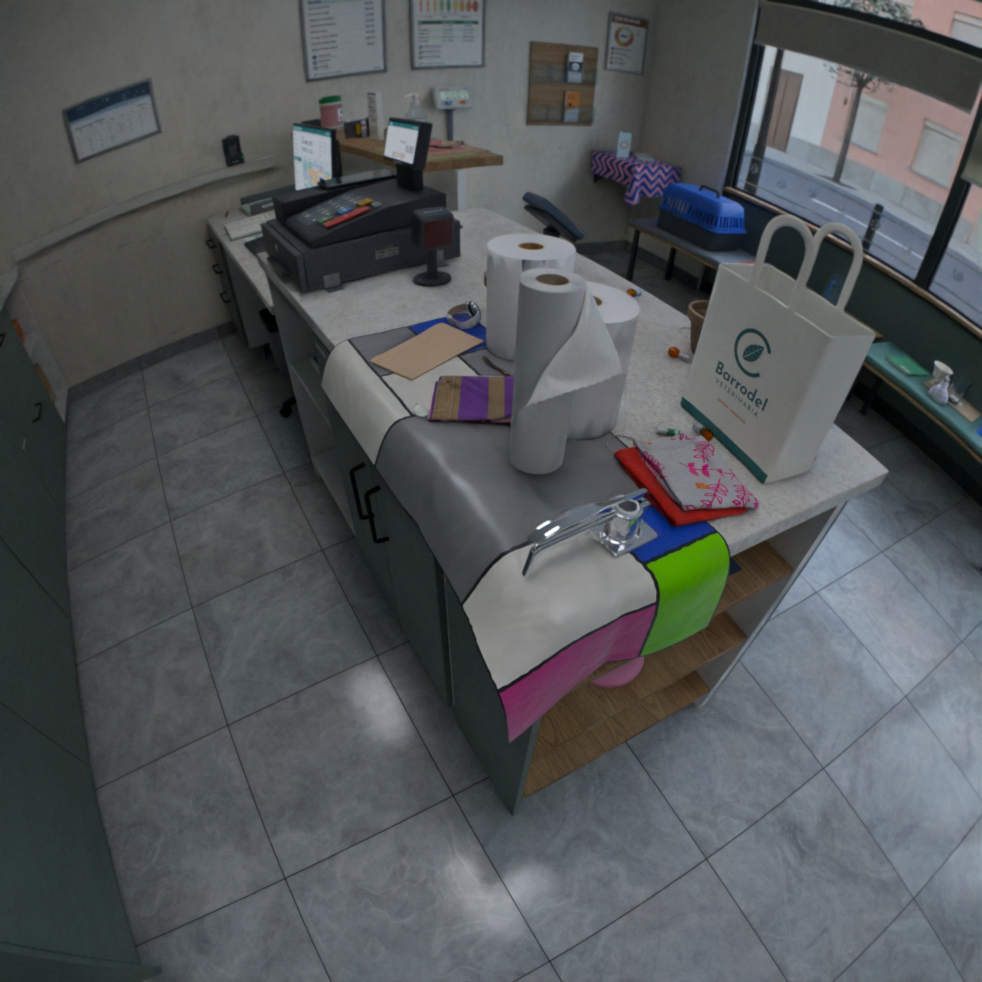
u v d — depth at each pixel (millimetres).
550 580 690
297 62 1679
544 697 746
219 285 2541
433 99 2146
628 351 731
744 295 664
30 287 1920
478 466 794
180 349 2711
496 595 707
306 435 1943
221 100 1687
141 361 2629
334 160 1399
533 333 607
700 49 1933
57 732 1276
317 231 1057
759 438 772
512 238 840
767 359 687
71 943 914
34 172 1461
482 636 700
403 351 967
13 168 1372
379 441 886
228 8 1259
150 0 1036
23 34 841
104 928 1071
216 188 2081
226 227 1979
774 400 711
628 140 2585
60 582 1659
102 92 1329
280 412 2314
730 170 2445
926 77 1092
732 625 1317
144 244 2121
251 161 2023
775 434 739
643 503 705
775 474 795
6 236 1626
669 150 2670
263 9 1340
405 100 2097
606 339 612
